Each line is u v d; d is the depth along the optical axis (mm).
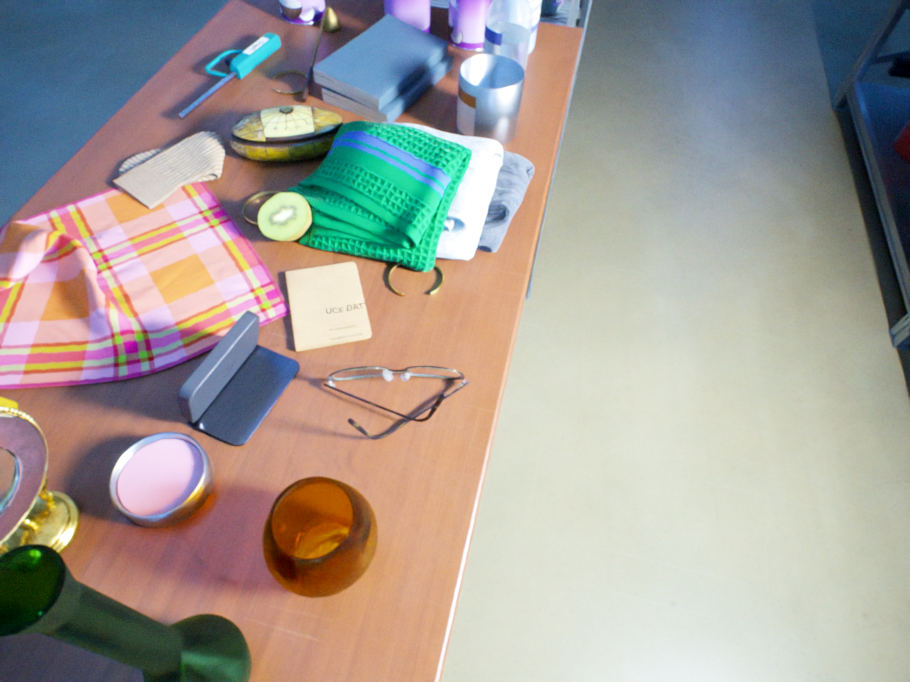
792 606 1272
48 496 473
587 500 1393
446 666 1178
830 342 1701
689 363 1637
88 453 514
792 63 2615
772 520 1383
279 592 454
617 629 1231
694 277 1830
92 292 587
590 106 2355
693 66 2566
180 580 456
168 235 669
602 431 1502
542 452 1461
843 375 1635
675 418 1533
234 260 651
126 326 574
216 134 760
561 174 2098
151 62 2415
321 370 574
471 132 776
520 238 692
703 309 1755
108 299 587
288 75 875
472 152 642
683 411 1546
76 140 2101
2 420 410
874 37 2210
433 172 626
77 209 689
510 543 1326
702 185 2093
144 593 450
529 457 1451
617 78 2485
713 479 1437
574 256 1862
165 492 477
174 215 690
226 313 607
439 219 629
